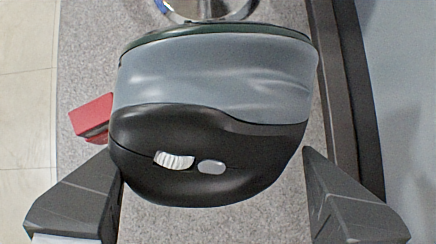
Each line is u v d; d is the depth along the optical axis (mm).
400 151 290
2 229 1340
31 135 1405
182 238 349
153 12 393
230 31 120
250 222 348
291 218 347
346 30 359
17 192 1365
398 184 296
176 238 349
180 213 353
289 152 157
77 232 100
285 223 346
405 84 273
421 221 254
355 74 351
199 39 120
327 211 125
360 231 109
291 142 153
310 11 367
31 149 1395
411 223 271
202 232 349
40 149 1393
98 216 106
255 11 388
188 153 130
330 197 126
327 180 135
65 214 105
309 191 146
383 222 113
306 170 154
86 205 110
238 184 146
